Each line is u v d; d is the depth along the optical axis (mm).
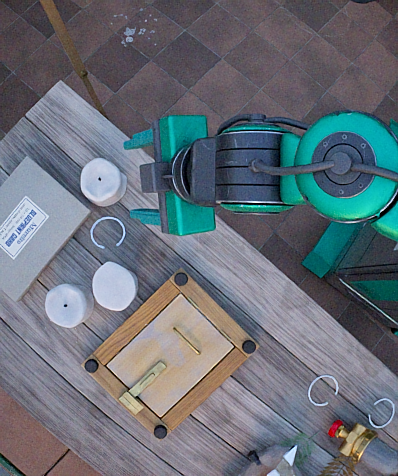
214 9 1633
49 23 1569
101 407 723
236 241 778
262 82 1609
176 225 451
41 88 1534
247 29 1633
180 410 706
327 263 1397
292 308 772
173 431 728
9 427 877
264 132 322
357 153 268
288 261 1536
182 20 1615
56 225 717
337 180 277
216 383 716
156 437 685
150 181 441
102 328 740
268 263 778
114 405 725
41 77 1539
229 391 745
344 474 742
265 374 754
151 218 532
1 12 1559
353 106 1632
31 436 879
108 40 1579
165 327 722
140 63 1578
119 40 1583
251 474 660
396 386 771
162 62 1585
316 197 289
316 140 285
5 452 868
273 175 326
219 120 1576
